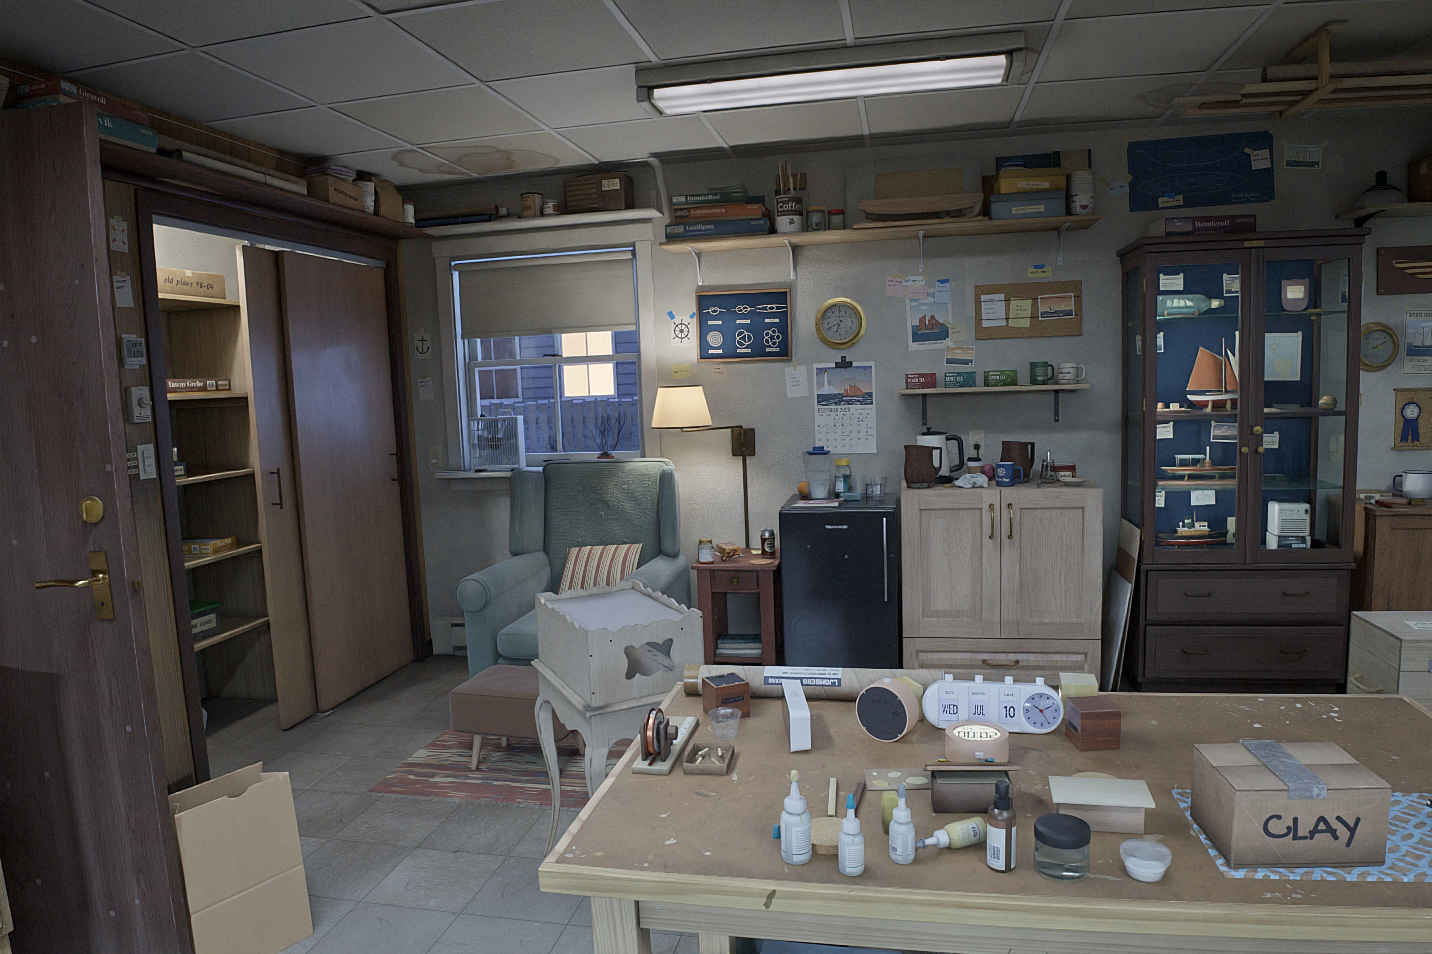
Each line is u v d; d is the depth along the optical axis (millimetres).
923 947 1143
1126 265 3778
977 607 3731
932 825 1244
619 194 4121
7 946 1743
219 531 4065
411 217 4232
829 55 2778
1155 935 1081
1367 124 3613
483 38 2578
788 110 3434
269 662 4092
